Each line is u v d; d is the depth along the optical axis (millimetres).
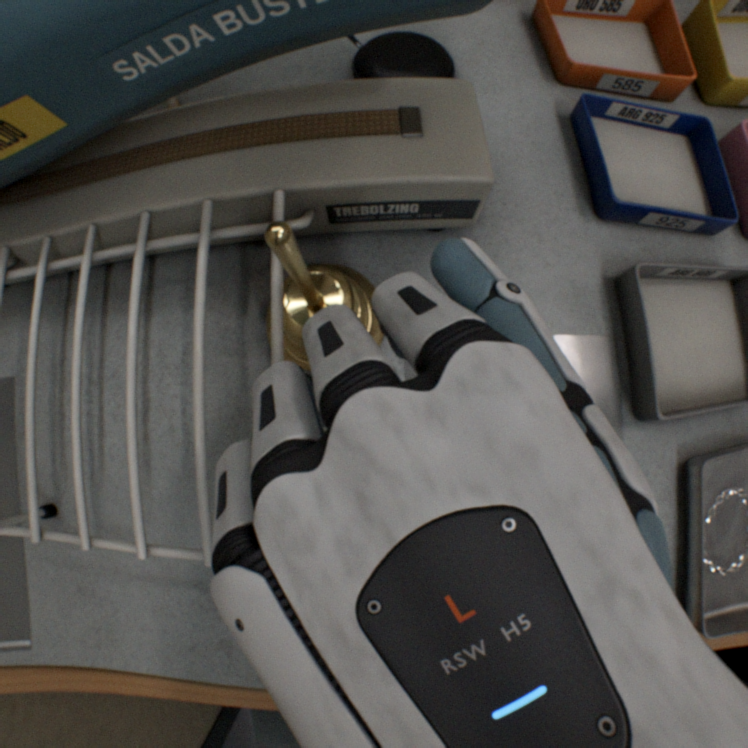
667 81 263
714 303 255
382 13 98
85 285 191
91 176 198
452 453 63
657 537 55
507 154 275
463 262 111
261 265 262
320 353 94
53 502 239
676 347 250
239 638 60
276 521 65
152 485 243
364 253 263
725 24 296
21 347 255
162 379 252
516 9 301
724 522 234
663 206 266
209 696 222
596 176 255
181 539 238
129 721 530
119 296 260
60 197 199
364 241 265
